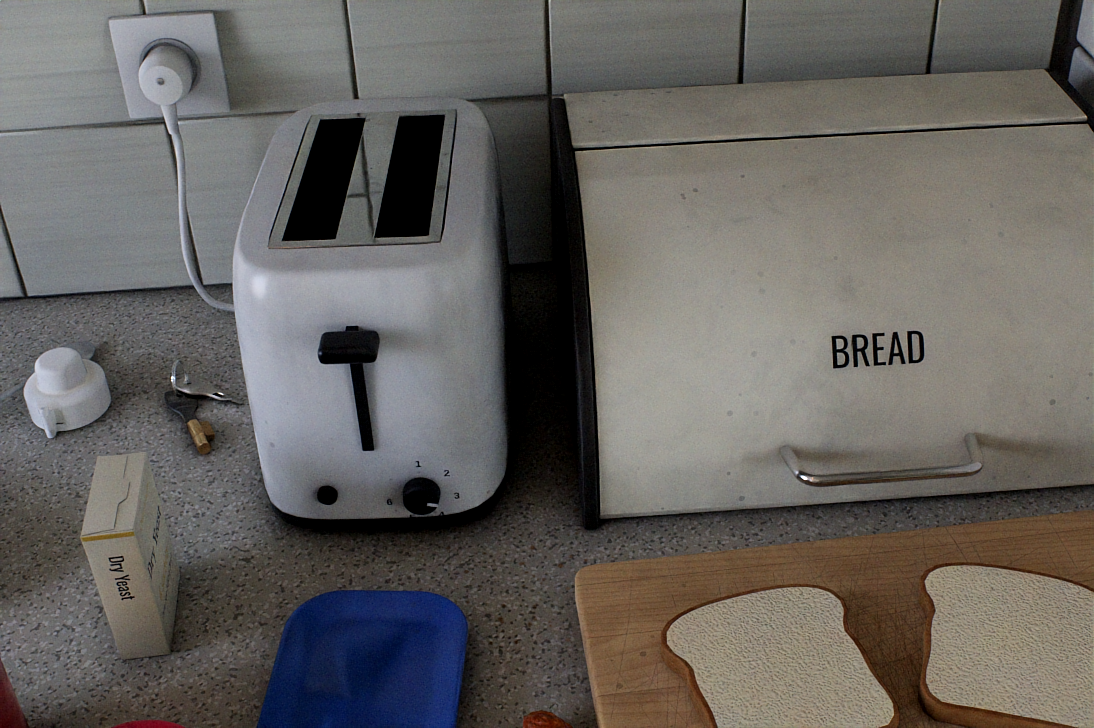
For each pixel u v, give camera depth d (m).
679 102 0.930
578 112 0.923
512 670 0.752
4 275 1.086
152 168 1.037
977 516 0.840
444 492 0.827
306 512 0.837
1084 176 0.849
